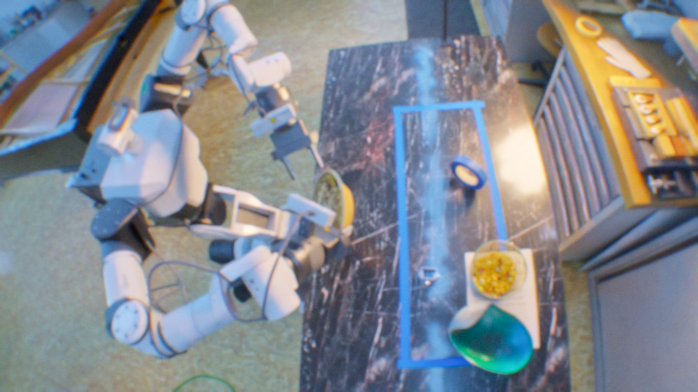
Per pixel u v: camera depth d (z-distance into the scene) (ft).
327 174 2.657
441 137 3.722
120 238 1.984
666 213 2.711
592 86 2.924
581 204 3.564
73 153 4.439
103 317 6.163
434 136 3.746
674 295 2.481
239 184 6.891
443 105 3.909
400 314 2.992
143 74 5.654
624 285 3.525
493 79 3.944
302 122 2.359
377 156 3.780
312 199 2.869
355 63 4.521
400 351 2.841
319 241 2.073
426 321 2.914
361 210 3.534
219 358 5.337
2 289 7.421
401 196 3.509
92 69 5.264
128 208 2.063
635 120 2.452
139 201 2.220
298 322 5.396
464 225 3.235
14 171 5.231
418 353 2.800
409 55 4.393
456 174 3.370
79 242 7.331
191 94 2.798
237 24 2.214
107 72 4.829
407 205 3.453
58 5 10.697
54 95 5.712
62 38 11.618
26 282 7.249
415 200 3.459
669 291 2.573
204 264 6.234
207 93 8.522
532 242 3.005
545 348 2.552
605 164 2.936
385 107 4.065
